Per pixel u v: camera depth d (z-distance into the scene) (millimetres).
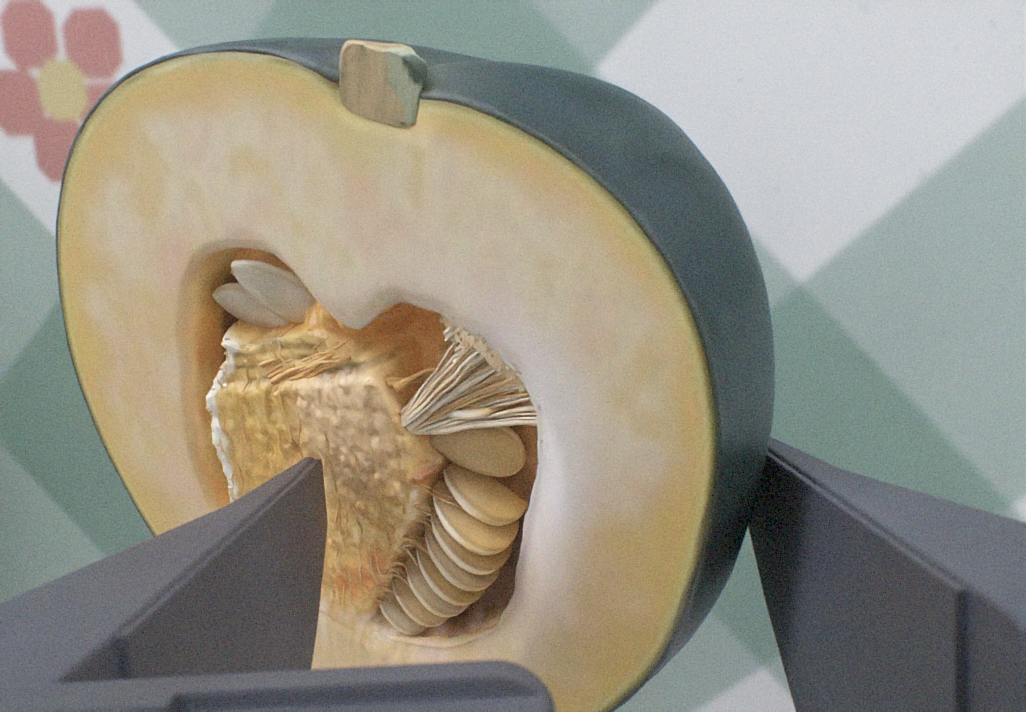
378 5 197
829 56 175
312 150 130
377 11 198
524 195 116
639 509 128
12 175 237
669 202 113
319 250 138
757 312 121
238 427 166
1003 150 170
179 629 98
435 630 168
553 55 189
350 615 172
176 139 143
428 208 125
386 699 73
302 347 152
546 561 142
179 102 140
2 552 273
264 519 124
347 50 120
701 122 184
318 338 148
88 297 171
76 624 89
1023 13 164
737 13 177
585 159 111
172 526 189
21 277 245
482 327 128
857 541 106
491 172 117
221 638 108
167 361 167
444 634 167
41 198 236
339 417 150
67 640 85
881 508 107
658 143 117
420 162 122
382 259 132
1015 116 168
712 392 115
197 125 140
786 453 135
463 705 72
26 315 247
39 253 241
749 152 183
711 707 218
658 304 113
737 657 212
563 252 117
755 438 125
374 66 119
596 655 144
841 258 183
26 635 87
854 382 189
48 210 236
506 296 124
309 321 150
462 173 120
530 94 116
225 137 138
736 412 119
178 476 181
